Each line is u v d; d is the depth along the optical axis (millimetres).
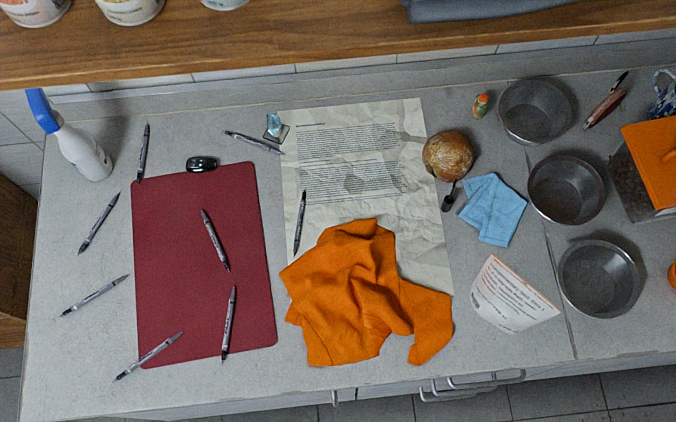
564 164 1084
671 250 1064
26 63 675
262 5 703
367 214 1095
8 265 1371
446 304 1026
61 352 1006
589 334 1009
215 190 1112
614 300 1020
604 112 1099
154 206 1101
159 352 1002
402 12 697
